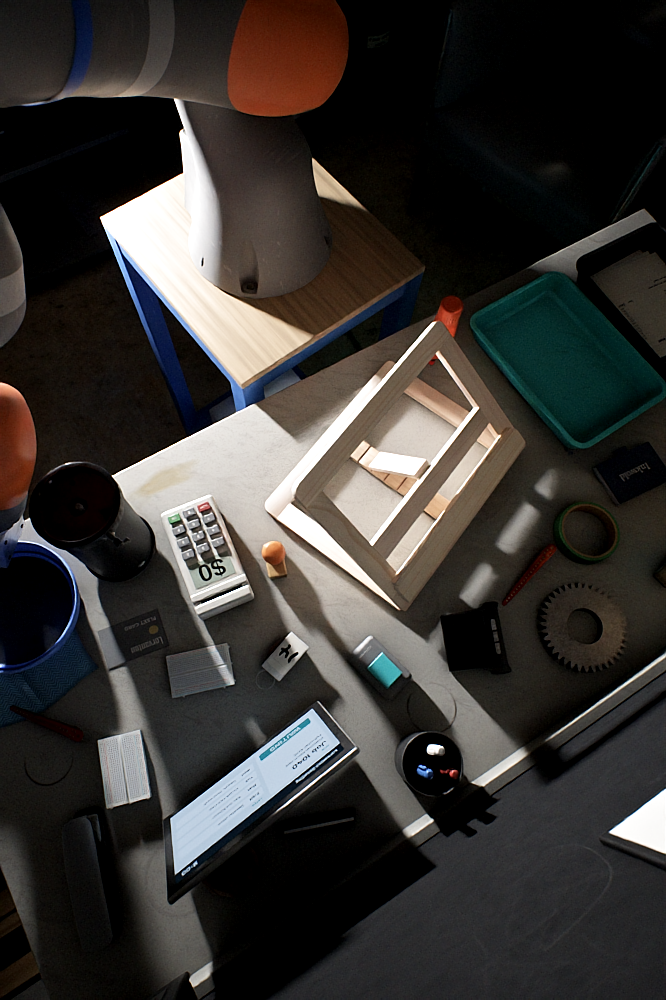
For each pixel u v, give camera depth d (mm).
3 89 422
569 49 1953
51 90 457
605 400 1010
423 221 2282
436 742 824
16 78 421
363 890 708
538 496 952
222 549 880
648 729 650
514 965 389
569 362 1034
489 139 1840
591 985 330
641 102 1848
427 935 502
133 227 1076
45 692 834
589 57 1922
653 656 861
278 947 694
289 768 710
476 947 438
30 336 2070
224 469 954
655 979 307
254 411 990
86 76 488
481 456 973
